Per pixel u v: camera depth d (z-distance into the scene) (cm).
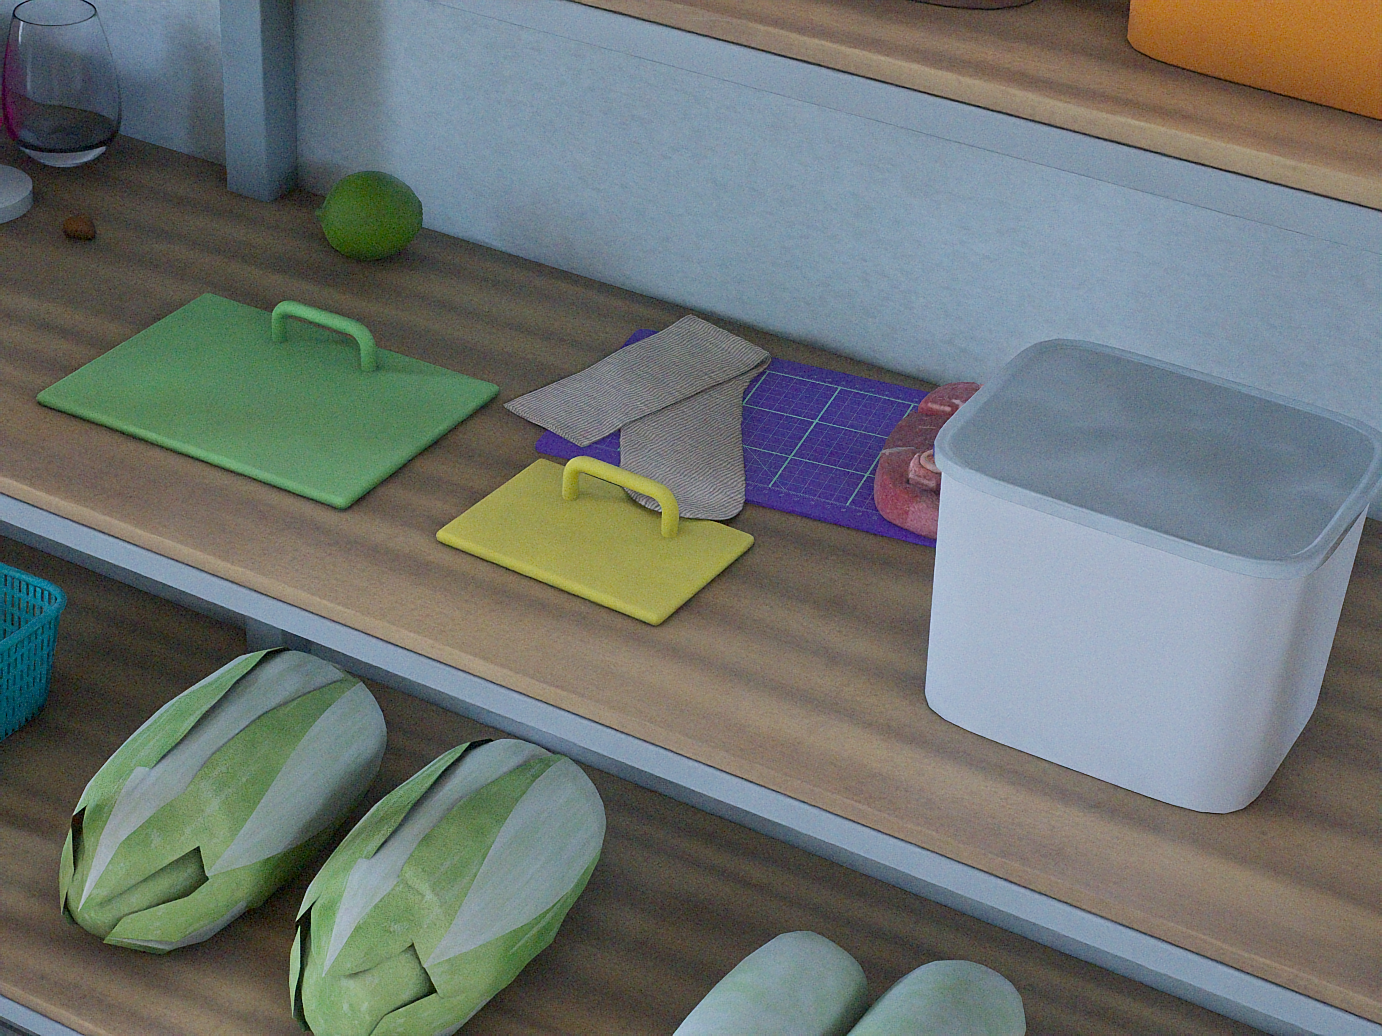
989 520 133.5
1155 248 163.0
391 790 201.8
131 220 188.2
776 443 165.5
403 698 212.1
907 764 137.9
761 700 142.1
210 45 194.4
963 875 133.0
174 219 188.8
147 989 181.4
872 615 149.8
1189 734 133.5
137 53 198.4
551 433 165.0
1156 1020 184.3
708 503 158.3
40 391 166.5
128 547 154.1
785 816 137.4
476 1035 179.3
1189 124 110.3
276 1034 178.3
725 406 168.6
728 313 181.5
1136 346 166.7
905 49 115.8
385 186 181.9
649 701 141.5
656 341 175.1
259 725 186.6
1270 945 127.1
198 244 185.6
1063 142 112.1
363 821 181.9
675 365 172.4
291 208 191.4
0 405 164.7
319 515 155.7
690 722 140.1
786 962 174.5
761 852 197.8
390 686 215.2
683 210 179.6
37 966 182.8
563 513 155.9
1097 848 132.8
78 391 165.2
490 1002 182.1
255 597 150.5
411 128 188.3
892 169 169.9
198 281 180.7
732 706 141.5
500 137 184.7
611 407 167.4
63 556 228.7
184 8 194.0
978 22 119.1
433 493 158.6
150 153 198.2
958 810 134.8
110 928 181.5
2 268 180.7
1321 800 137.3
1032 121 112.7
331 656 217.1
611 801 202.1
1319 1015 125.7
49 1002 179.8
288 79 189.7
